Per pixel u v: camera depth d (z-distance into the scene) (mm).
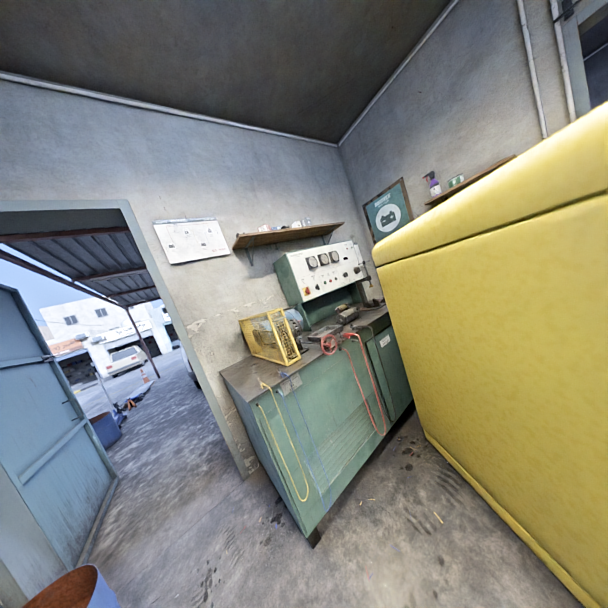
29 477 1059
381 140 1902
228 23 1041
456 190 1564
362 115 1938
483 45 1259
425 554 738
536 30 1105
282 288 1631
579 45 1027
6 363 1233
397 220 2039
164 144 1282
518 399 522
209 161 1435
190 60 1130
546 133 1183
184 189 1322
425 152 1674
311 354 980
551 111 1155
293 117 1732
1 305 1456
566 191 320
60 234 2260
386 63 1555
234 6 992
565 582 570
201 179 1390
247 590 814
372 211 2215
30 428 1240
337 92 1648
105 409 4897
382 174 2003
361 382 1118
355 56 1423
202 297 1318
